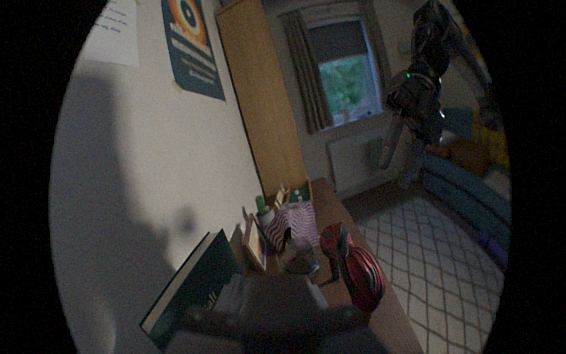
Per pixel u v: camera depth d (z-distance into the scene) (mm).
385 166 201
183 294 137
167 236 248
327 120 1813
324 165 2140
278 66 796
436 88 132
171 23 286
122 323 113
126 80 161
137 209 189
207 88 517
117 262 133
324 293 346
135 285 155
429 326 563
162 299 130
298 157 973
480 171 572
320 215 631
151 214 219
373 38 1335
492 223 440
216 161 512
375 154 1738
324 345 59
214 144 517
